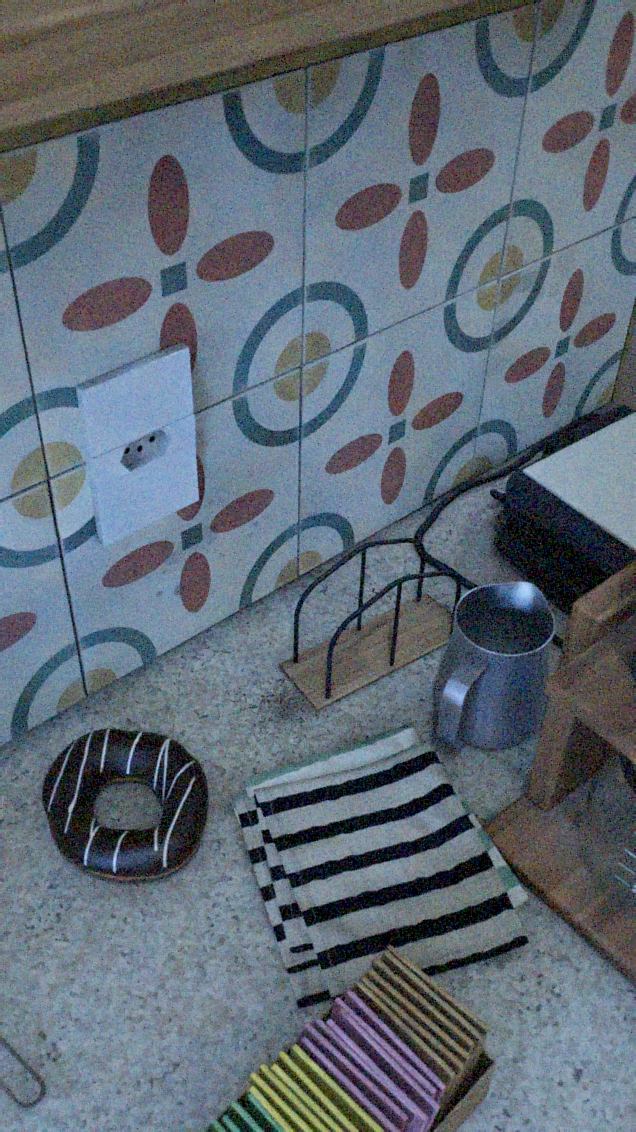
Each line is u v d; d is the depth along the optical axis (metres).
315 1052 0.569
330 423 0.828
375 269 0.768
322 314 0.757
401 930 0.680
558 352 0.985
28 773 0.767
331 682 0.827
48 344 0.624
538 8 0.738
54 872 0.712
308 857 0.712
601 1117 0.609
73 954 0.672
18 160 0.553
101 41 0.285
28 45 0.273
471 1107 0.598
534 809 0.736
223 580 0.845
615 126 0.861
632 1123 0.607
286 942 0.675
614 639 0.625
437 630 0.867
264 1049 0.632
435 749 0.789
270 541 0.858
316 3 0.322
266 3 0.311
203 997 0.654
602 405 1.099
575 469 0.867
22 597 0.715
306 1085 0.558
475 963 0.672
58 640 0.759
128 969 0.665
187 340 0.690
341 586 0.906
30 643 0.743
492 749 0.790
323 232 0.717
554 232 0.884
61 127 0.557
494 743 0.783
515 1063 0.629
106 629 0.787
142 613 0.803
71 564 0.729
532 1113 0.610
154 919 0.689
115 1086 0.616
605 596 0.624
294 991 0.656
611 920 0.678
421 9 0.349
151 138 0.596
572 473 0.863
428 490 0.967
